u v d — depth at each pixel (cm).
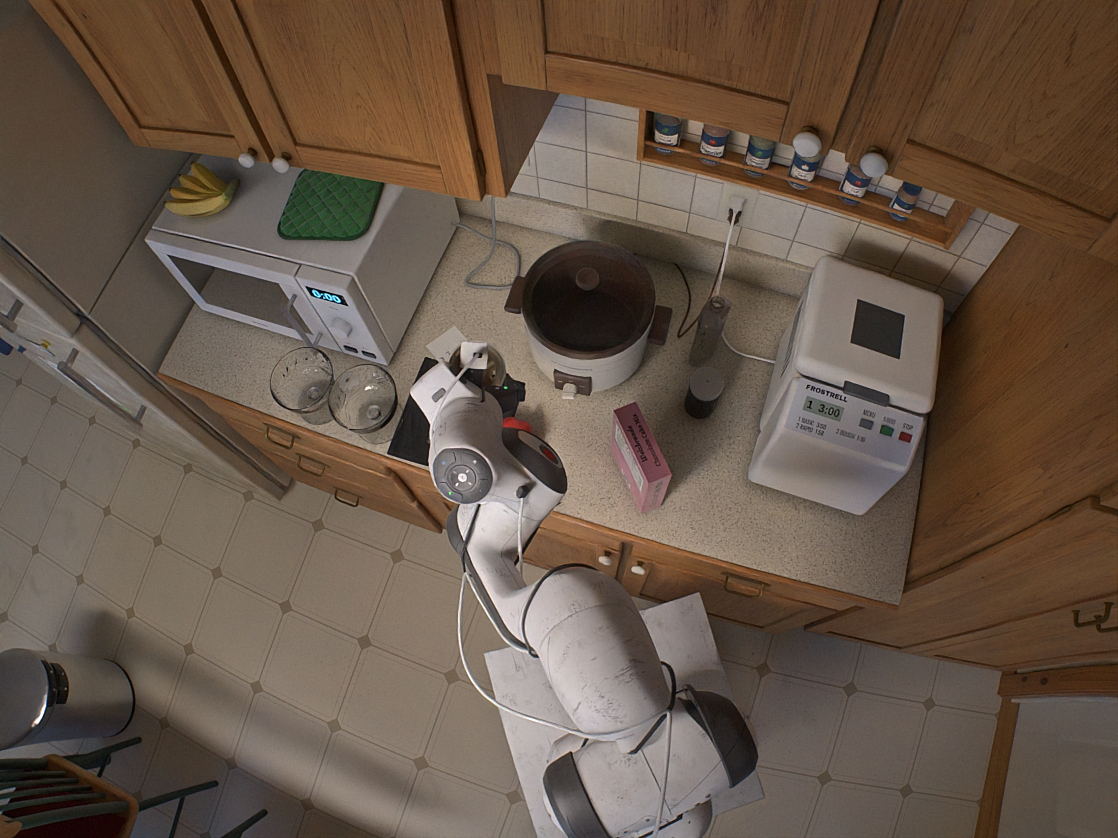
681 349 140.7
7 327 100.3
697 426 133.6
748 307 144.4
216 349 144.6
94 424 238.6
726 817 177.6
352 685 198.2
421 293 145.4
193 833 174.1
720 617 189.5
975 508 98.4
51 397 244.7
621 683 56.8
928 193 106.7
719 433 132.8
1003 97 53.4
